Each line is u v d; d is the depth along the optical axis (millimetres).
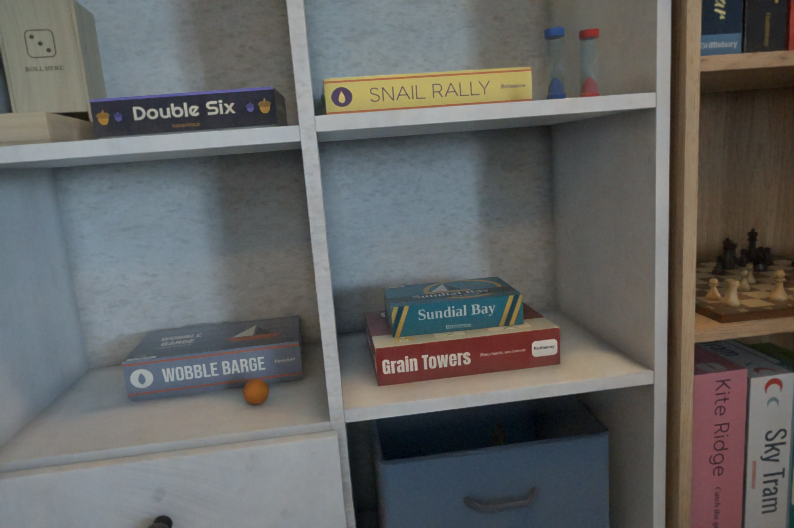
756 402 794
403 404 726
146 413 786
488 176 1020
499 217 1036
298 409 761
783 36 712
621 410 862
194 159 955
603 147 838
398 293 878
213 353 835
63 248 941
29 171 857
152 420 762
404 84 767
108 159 753
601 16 807
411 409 728
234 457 689
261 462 694
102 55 910
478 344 788
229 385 847
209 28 922
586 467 814
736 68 689
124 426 750
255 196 977
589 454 811
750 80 860
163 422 753
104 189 946
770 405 798
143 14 907
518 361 800
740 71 718
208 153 826
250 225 985
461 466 790
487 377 784
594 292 913
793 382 796
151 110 679
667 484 807
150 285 982
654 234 728
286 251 1000
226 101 683
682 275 725
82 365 968
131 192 952
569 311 1019
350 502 740
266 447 691
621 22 756
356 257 1017
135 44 913
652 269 741
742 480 813
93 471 671
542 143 1021
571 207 968
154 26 912
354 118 657
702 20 696
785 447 813
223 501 697
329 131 664
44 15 768
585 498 822
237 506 700
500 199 1030
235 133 644
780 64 695
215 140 643
